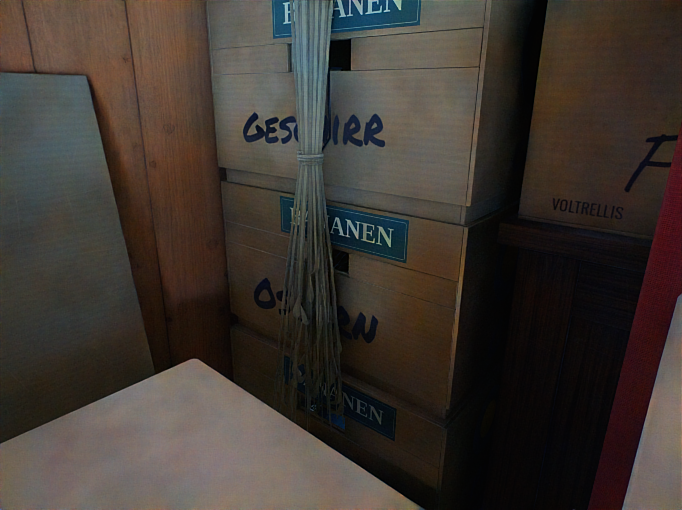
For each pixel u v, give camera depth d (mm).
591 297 450
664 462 97
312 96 484
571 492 524
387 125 483
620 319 439
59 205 506
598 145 424
